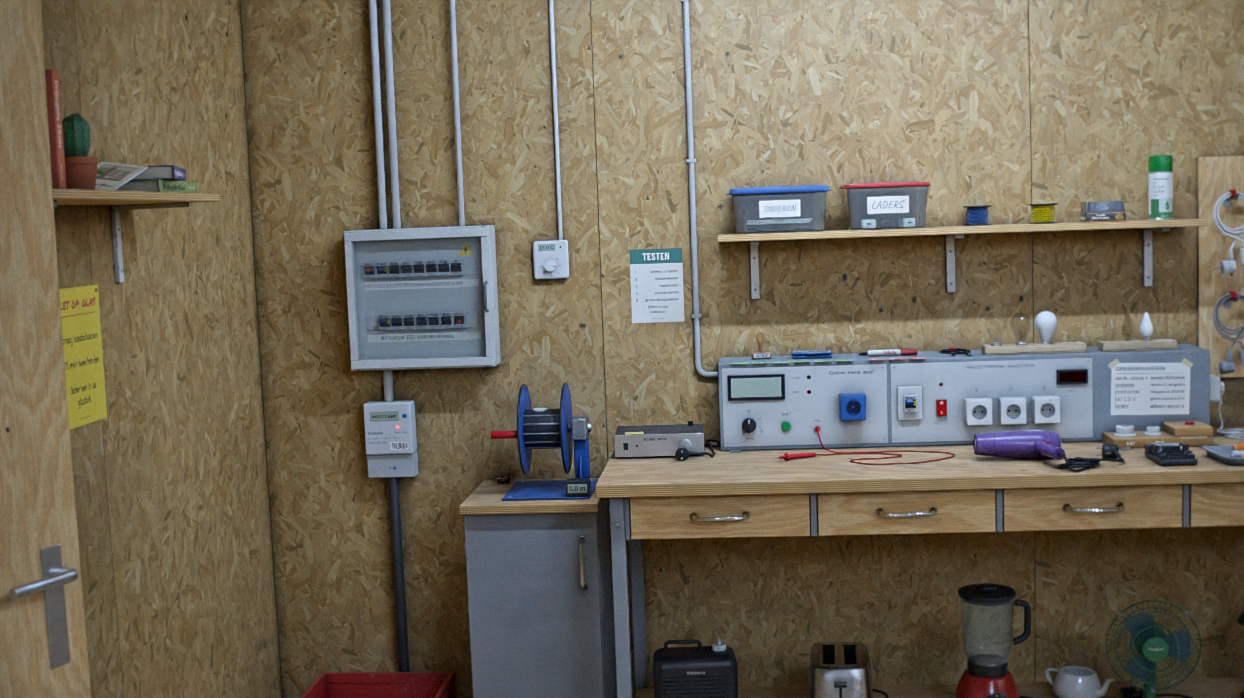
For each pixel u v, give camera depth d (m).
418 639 4.265
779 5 3.998
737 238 3.862
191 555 3.644
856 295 4.059
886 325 4.061
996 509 3.466
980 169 3.996
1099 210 3.840
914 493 3.476
